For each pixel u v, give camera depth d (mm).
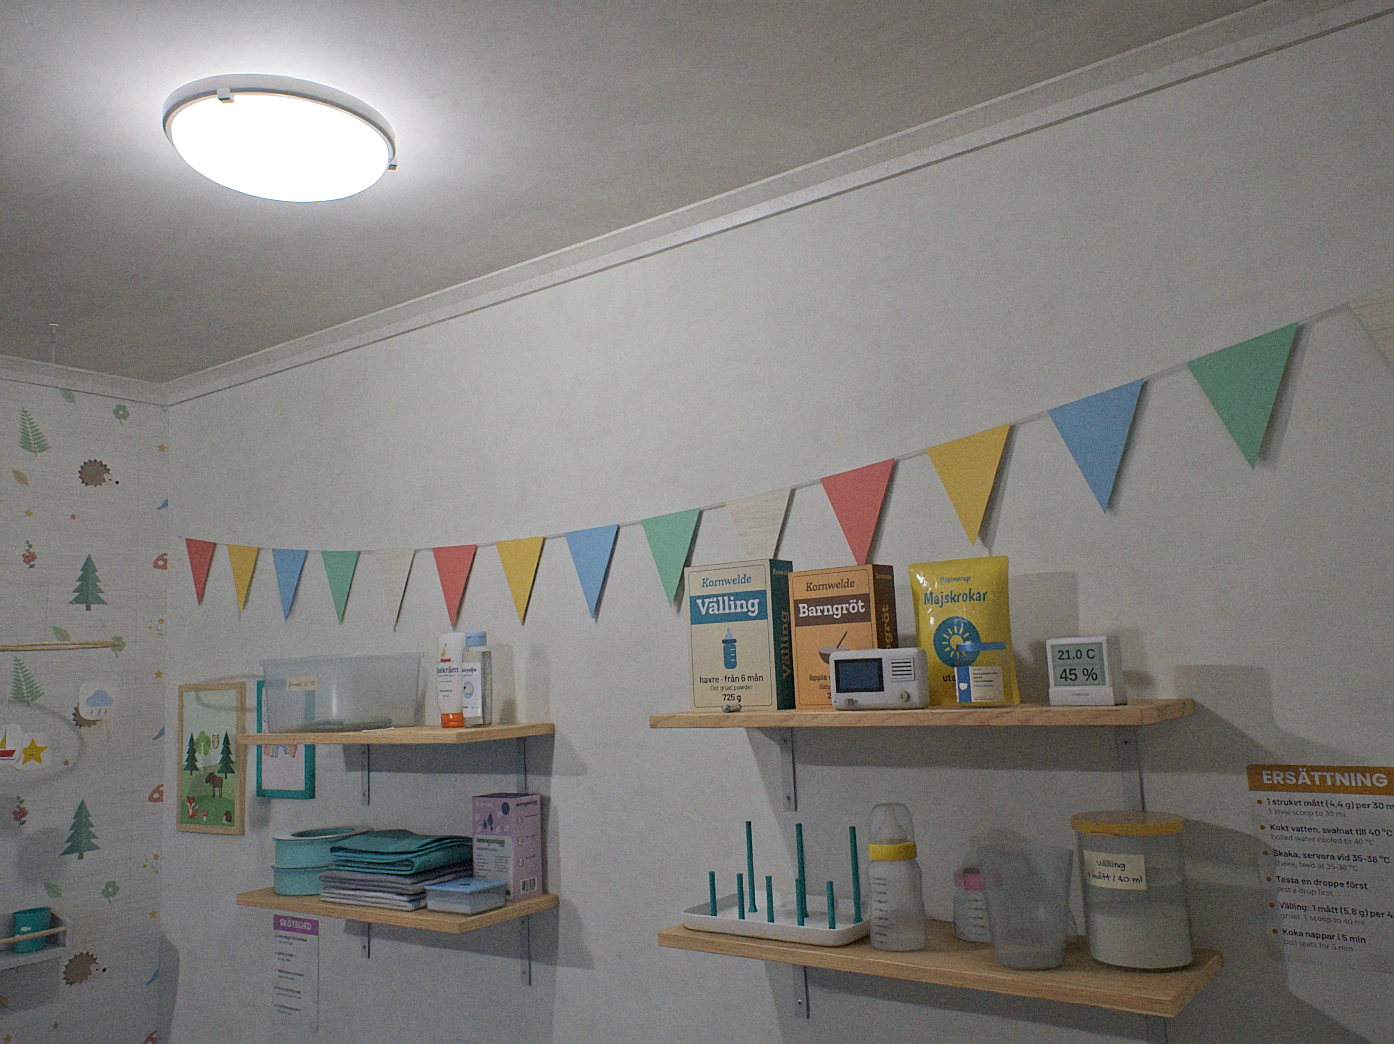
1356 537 1257
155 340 2363
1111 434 1412
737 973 1684
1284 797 1279
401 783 2154
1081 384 1446
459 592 2082
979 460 1509
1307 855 1262
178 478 2695
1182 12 1327
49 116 1449
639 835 1810
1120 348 1421
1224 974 1303
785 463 1699
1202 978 1226
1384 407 1251
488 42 1316
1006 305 1512
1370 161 1278
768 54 1366
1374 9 1277
